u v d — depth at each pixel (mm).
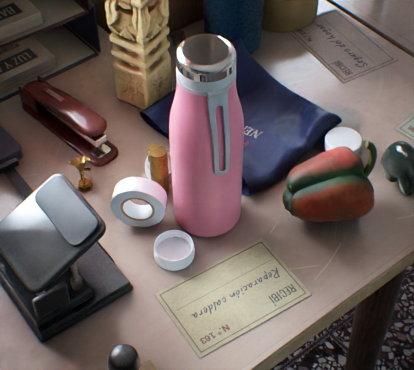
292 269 827
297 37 1080
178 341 772
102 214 877
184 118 742
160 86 980
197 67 699
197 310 793
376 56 1052
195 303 799
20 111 986
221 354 762
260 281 816
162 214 847
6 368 754
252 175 885
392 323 1664
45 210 771
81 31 1068
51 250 752
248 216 874
